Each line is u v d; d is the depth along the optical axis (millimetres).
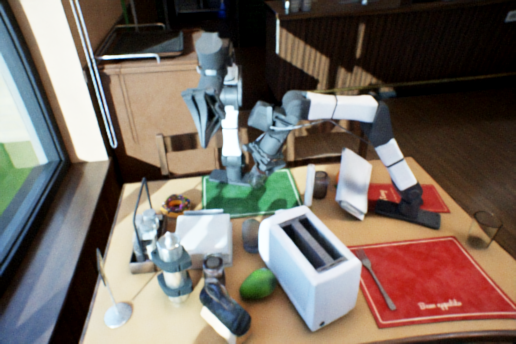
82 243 1308
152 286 980
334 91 3510
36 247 1298
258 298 924
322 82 3526
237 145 1231
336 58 3416
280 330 869
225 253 1009
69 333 1182
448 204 1248
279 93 3512
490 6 3405
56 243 1311
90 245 1436
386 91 3704
